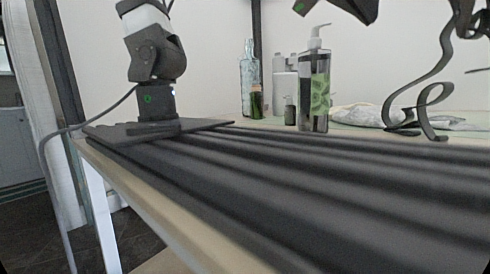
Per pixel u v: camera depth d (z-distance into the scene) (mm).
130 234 1204
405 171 109
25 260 1051
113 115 610
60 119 1059
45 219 1426
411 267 54
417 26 673
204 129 296
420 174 104
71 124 508
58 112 1195
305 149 163
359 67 805
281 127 509
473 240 62
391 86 747
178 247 166
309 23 908
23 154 2112
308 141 199
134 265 976
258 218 93
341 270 76
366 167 117
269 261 93
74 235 1231
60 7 504
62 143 1209
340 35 831
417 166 116
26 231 1300
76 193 1296
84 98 553
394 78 737
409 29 687
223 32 926
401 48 709
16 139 2066
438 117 403
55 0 469
